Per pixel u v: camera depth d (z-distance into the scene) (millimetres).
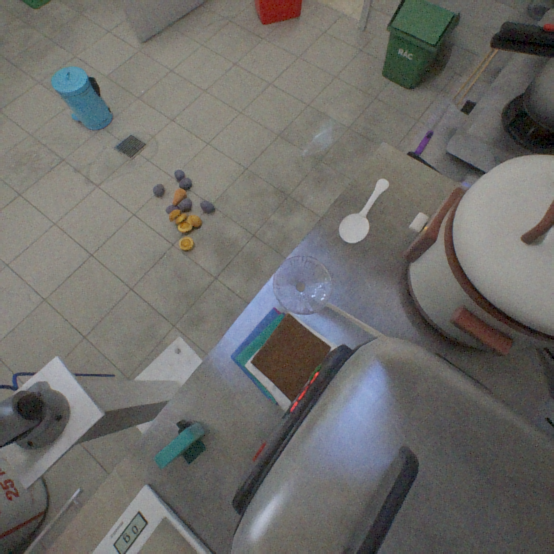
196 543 510
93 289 1570
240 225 1679
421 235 555
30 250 1647
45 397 624
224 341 638
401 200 743
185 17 2251
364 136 1869
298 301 664
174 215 1602
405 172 769
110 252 1636
